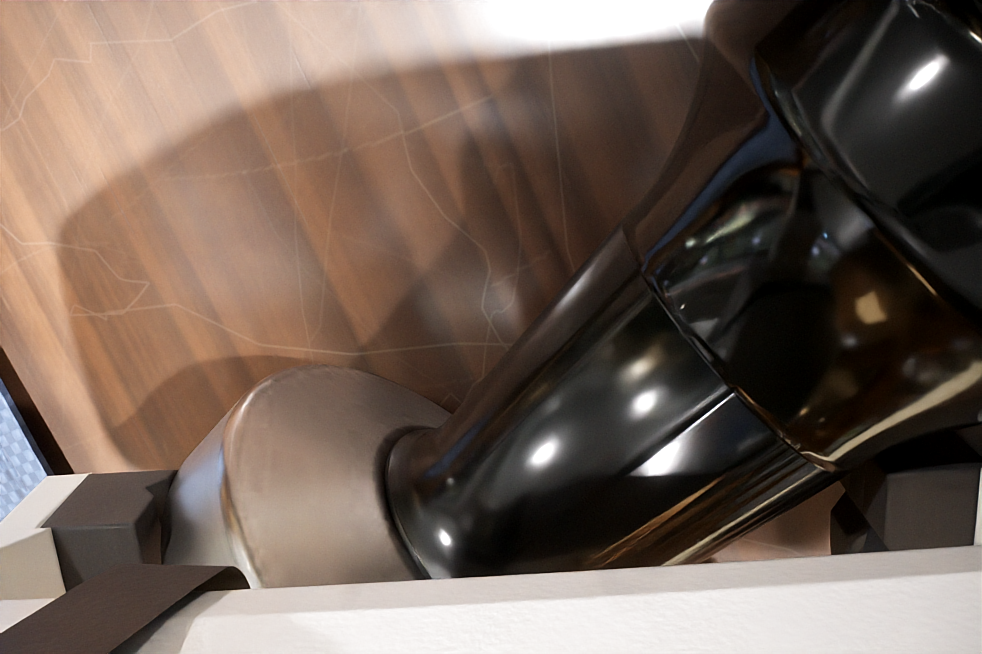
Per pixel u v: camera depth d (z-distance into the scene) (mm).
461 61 121
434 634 58
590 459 93
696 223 84
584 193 123
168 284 148
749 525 95
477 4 117
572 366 93
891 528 95
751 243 80
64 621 60
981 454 95
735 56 77
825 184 72
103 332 155
